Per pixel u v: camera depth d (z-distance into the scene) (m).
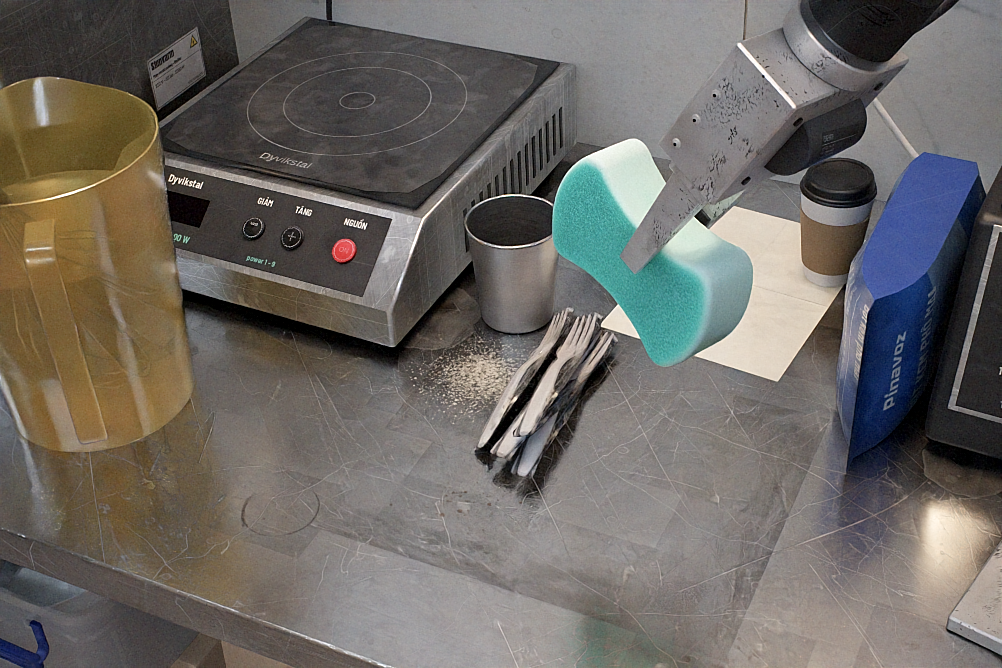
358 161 1.277
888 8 0.740
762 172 0.826
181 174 1.293
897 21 0.746
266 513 1.068
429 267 1.228
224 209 1.266
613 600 0.983
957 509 1.039
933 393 1.062
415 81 1.400
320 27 1.512
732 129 0.782
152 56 1.380
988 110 1.305
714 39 1.386
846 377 1.075
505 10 1.473
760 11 1.348
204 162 1.295
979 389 1.042
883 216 1.097
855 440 1.077
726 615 0.967
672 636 0.954
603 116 1.495
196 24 1.432
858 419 1.065
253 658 1.335
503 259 1.179
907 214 1.098
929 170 1.152
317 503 1.074
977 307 1.032
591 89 1.482
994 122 1.309
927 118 1.336
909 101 1.334
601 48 1.448
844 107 0.818
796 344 1.206
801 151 0.796
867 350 1.024
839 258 1.242
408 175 1.253
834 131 0.807
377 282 1.195
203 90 1.414
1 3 1.183
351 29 1.504
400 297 1.192
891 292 1.010
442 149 1.287
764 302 1.257
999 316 1.025
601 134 1.509
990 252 1.020
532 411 1.093
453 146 1.291
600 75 1.467
